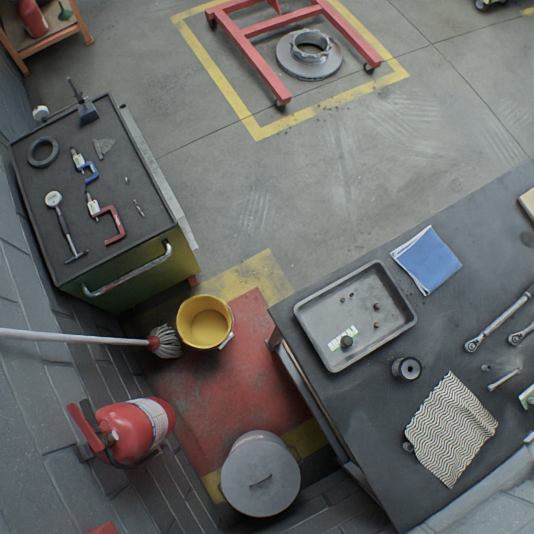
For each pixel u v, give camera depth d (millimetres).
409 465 994
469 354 1079
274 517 1580
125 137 1421
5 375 778
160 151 2257
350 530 1135
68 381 1070
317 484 1727
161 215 1333
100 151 1397
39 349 1000
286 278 2047
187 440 1820
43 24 2250
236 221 2134
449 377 1060
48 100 2379
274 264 2067
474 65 2483
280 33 2527
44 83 2423
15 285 1048
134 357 1927
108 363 1511
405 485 978
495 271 1150
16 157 1404
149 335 1824
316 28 2545
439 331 1099
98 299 1548
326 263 2070
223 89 2383
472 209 1208
